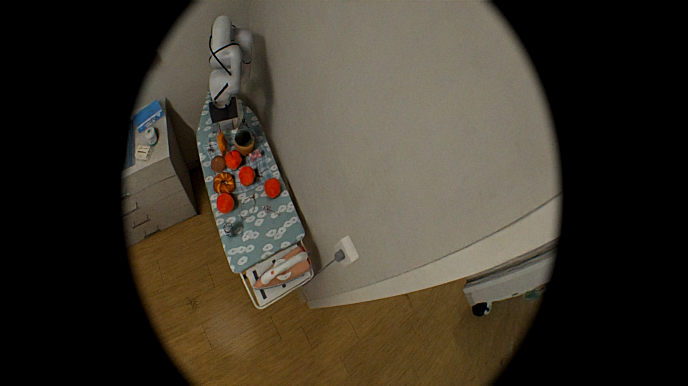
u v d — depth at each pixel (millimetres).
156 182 983
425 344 1892
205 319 1308
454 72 305
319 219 949
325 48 564
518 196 270
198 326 1263
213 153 970
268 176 1044
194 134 1448
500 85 248
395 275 597
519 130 243
